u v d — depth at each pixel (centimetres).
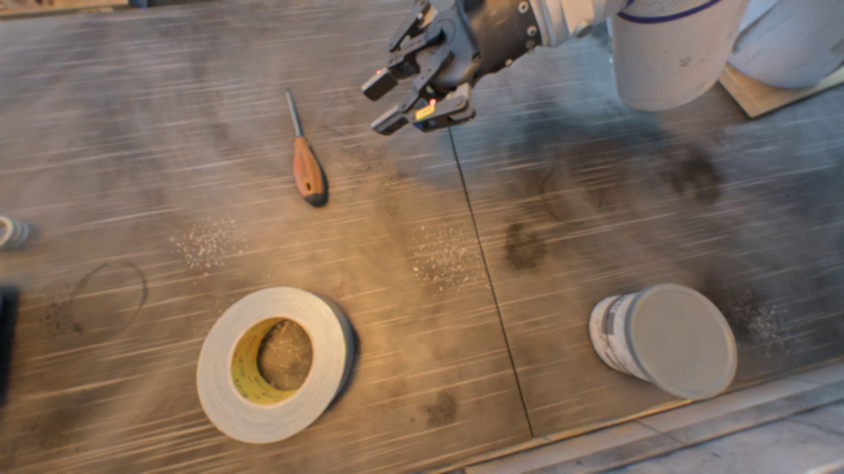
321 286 33.6
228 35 44.1
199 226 35.0
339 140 39.5
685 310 27.1
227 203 36.1
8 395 28.9
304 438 29.0
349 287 33.7
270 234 35.1
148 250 33.9
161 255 33.8
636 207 38.7
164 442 28.4
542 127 41.8
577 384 31.8
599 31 48.2
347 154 38.9
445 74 25.3
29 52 41.4
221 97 40.7
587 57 46.3
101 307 31.8
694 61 26.1
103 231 34.3
